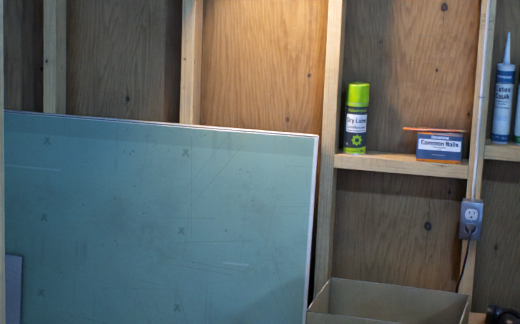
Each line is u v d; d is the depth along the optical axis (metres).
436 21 3.348
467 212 3.300
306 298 3.397
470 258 3.380
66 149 3.487
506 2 3.299
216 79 3.509
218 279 3.441
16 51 3.614
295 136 3.354
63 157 3.492
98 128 3.462
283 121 3.496
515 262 3.448
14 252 3.553
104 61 3.565
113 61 3.560
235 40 3.473
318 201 3.435
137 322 3.502
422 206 3.468
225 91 3.511
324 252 3.463
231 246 3.423
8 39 3.611
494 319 3.251
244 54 3.477
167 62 3.528
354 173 3.487
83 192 3.491
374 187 3.484
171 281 3.468
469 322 3.295
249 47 3.469
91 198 3.489
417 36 3.367
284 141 3.361
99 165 3.473
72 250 3.517
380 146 3.455
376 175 3.475
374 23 3.384
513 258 3.447
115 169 3.465
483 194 3.425
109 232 3.489
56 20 3.479
